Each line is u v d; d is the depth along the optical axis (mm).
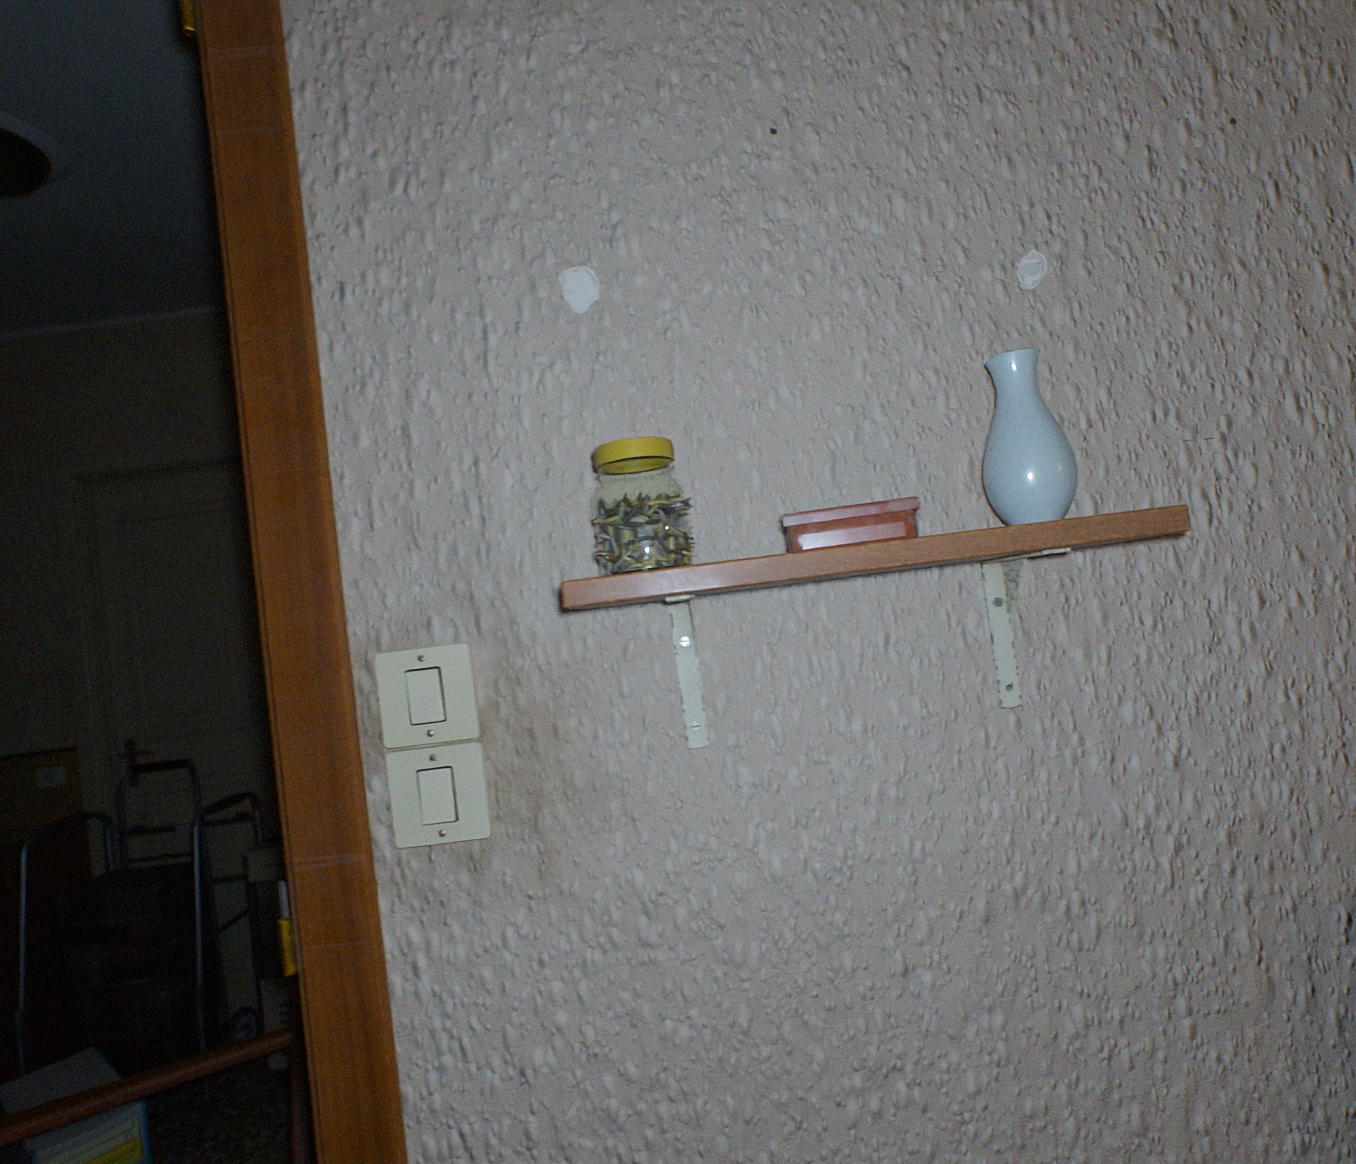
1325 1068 628
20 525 2759
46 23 1521
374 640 642
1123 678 639
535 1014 631
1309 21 658
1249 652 639
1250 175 653
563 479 646
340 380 650
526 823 636
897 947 632
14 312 2641
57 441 2769
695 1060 629
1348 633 640
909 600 642
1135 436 646
